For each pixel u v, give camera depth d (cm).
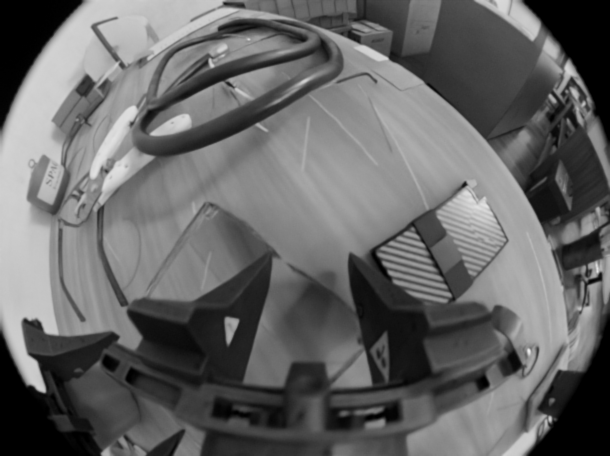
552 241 69.5
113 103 28.3
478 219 12.0
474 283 11.7
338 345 12.0
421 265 11.6
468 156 14.3
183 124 17.1
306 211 14.7
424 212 13.6
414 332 5.2
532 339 8.8
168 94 13.2
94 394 6.8
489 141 95.0
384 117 16.2
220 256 14.5
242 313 8.3
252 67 13.1
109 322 14.2
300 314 12.9
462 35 53.3
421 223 12.2
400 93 17.0
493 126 76.4
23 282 9.9
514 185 13.0
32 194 13.3
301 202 14.9
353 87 17.7
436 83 101.3
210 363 5.6
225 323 6.8
